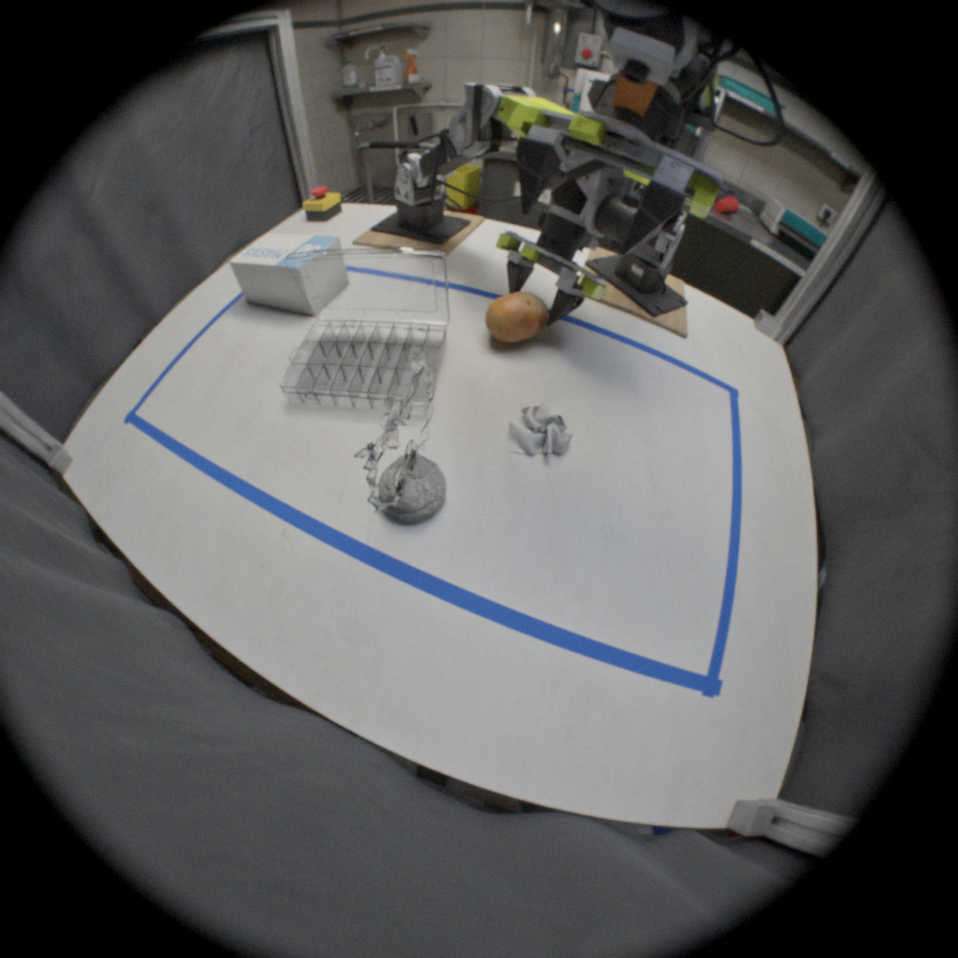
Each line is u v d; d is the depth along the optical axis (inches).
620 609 12.71
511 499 14.68
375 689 11.33
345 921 2.49
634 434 16.32
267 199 24.19
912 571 6.80
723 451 16.12
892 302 8.71
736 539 13.94
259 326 19.61
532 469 15.31
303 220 27.30
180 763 4.08
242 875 2.42
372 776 8.11
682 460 15.76
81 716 3.25
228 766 4.98
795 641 11.57
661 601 12.81
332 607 12.57
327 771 7.12
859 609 9.36
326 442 15.72
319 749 8.18
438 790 19.41
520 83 40.01
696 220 51.01
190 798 3.37
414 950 2.28
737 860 5.15
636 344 19.31
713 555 13.63
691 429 16.64
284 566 13.17
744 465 15.79
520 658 11.95
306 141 22.11
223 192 19.99
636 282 20.52
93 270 13.33
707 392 17.95
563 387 17.43
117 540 13.10
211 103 12.64
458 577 13.24
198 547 13.29
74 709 3.25
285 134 21.04
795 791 7.54
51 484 13.51
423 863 5.06
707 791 9.01
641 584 13.13
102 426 16.31
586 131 6.22
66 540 8.89
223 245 23.48
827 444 14.77
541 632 12.36
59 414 14.98
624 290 20.89
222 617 12.07
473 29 30.59
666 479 15.27
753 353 20.26
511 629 12.41
